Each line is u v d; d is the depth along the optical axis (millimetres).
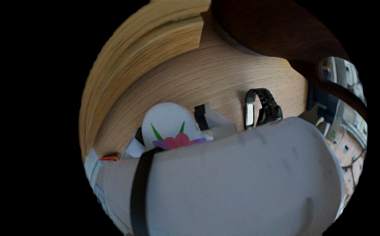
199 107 71
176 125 62
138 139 63
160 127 58
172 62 70
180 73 79
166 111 56
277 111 81
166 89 82
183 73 80
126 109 68
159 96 82
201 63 81
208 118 62
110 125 60
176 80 81
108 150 67
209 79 92
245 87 110
